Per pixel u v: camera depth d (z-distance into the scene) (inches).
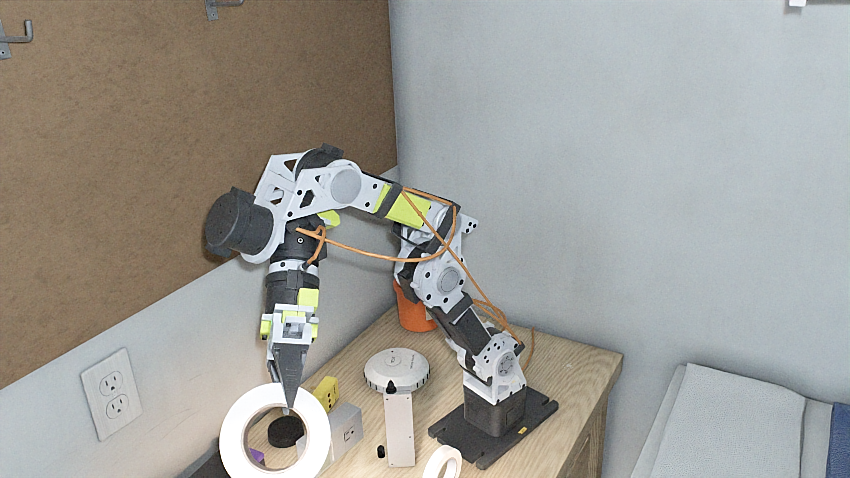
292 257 31.62
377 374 51.02
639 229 50.58
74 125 32.88
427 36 53.29
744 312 49.02
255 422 49.17
